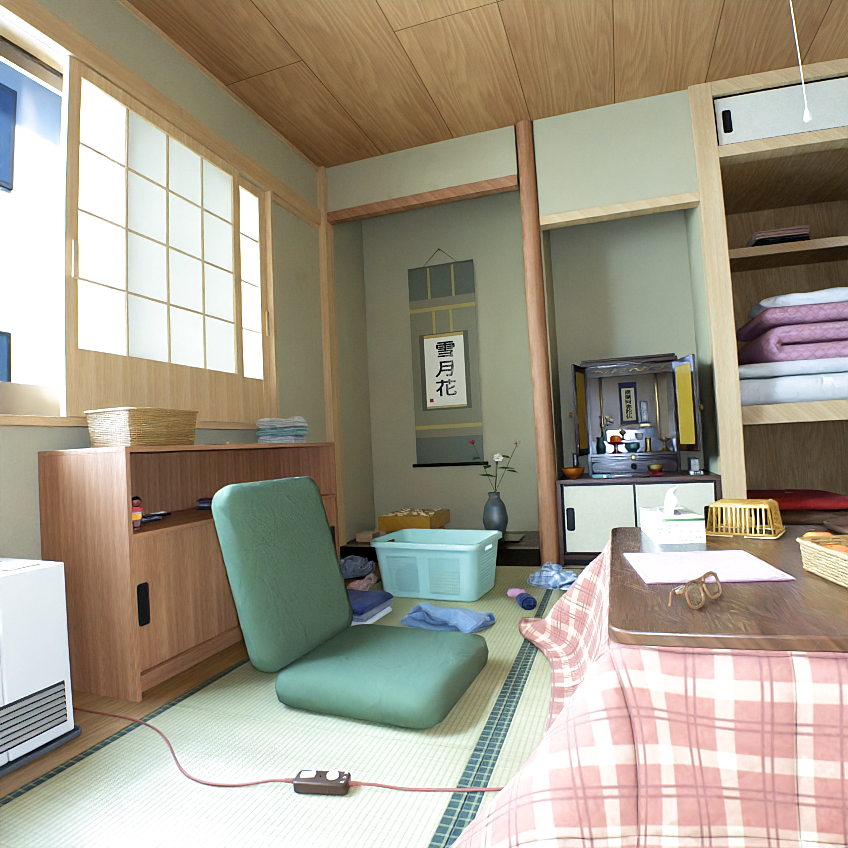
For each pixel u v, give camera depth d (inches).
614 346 129.13
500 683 58.81
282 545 62.95
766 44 92.46
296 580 63.11
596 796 25.54
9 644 45.01
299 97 103.97
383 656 58.44
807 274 128.77
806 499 108.43
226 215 96.84
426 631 65.47
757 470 131.80
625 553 47.30
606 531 109.66
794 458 129.17
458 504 142.82
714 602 32.69
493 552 97.50
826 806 24.92
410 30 87.82
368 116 111.65
